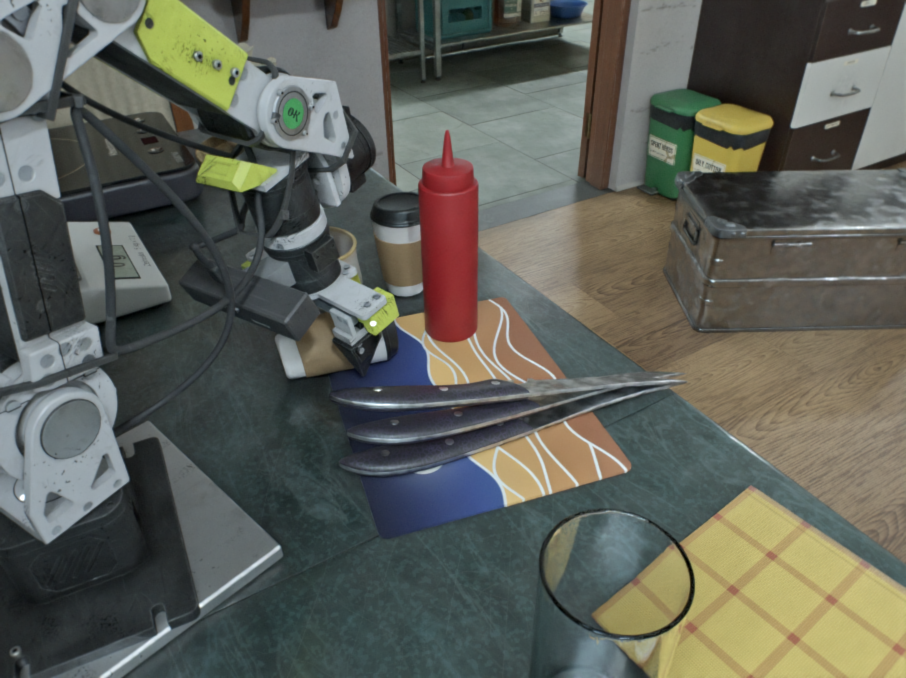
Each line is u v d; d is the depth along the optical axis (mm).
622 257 2477
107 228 380
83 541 435
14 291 358
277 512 532
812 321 2081
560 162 3208
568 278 2366
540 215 2760
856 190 2086
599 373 663
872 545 497
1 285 358
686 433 595
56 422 392
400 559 496
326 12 1939
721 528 504
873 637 432
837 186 2111
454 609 463
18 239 351
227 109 439
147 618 436
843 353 2002
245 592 476
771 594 458
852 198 2040
